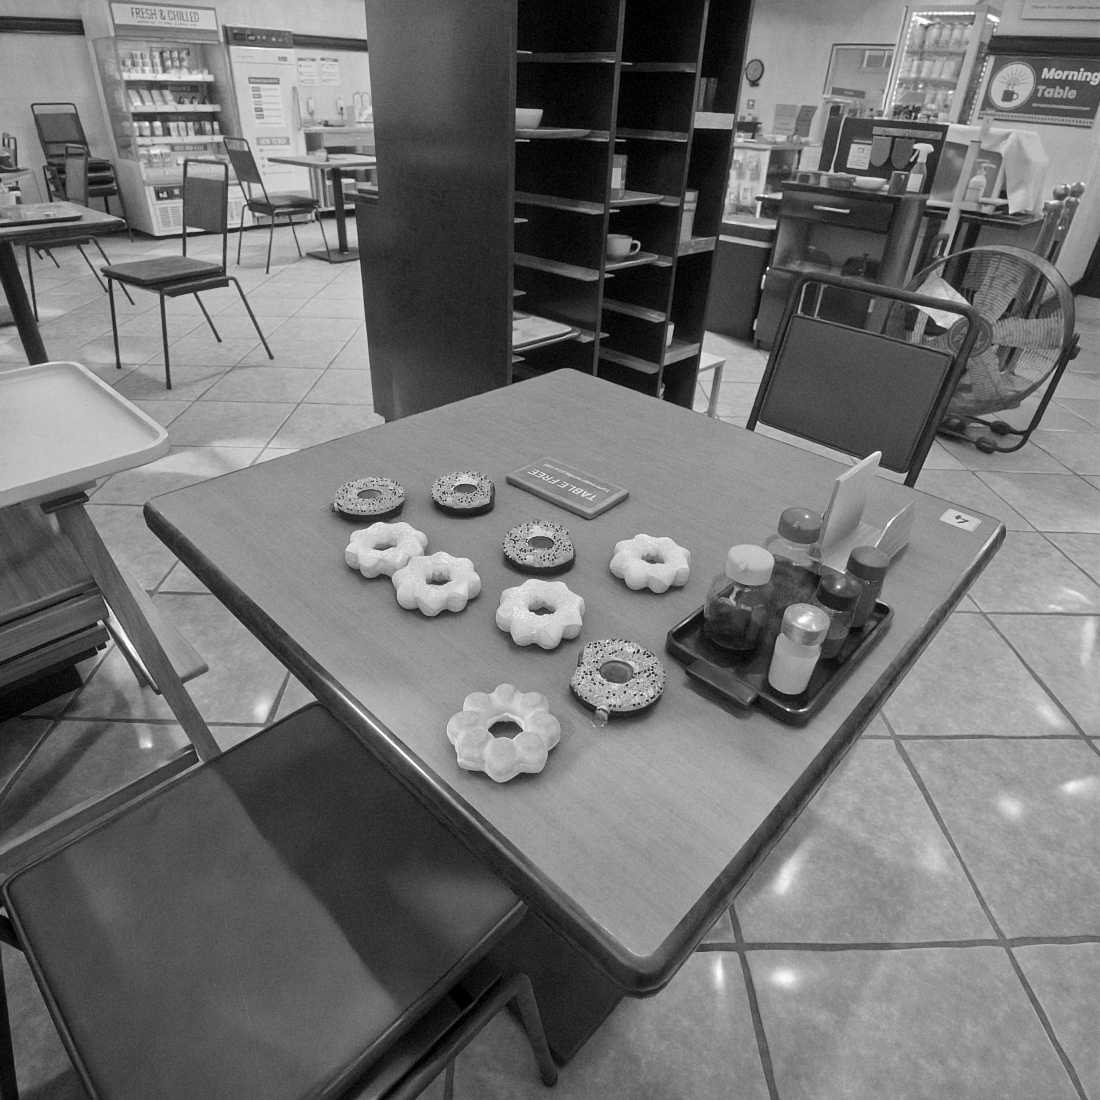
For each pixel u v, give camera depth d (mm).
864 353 1238
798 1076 944
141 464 894
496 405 1081
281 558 710
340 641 607
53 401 1056
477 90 1427
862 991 1043
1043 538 2226
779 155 6771
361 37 7167
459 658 595
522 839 451
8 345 3495
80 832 1217
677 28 1731
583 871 434
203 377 3170
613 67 1546
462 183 1559
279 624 623
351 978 605
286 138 6406
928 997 1036
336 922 643
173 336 3682
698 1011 1015
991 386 2790
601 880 429
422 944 631
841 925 1132
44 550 1018
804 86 9692
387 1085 575
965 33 4379
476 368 1768
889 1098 922
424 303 1817
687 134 1820
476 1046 966
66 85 5596
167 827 721
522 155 1821
